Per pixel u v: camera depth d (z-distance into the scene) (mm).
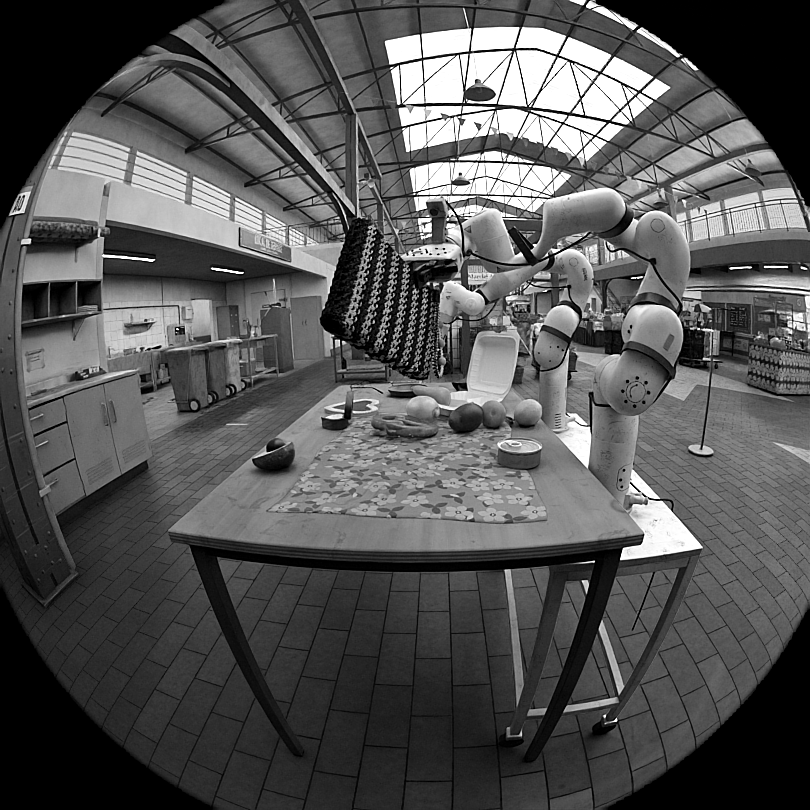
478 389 1221
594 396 694
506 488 622
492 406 932
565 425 1256
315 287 10714
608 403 619
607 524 481
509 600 1121
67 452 1804
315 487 653
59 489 1685
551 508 545
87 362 2537
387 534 504
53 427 1810
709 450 2584
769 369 4641
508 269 758
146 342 7263
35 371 1882
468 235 753
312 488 649
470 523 523
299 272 10628
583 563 553
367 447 854
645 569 543
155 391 6880
